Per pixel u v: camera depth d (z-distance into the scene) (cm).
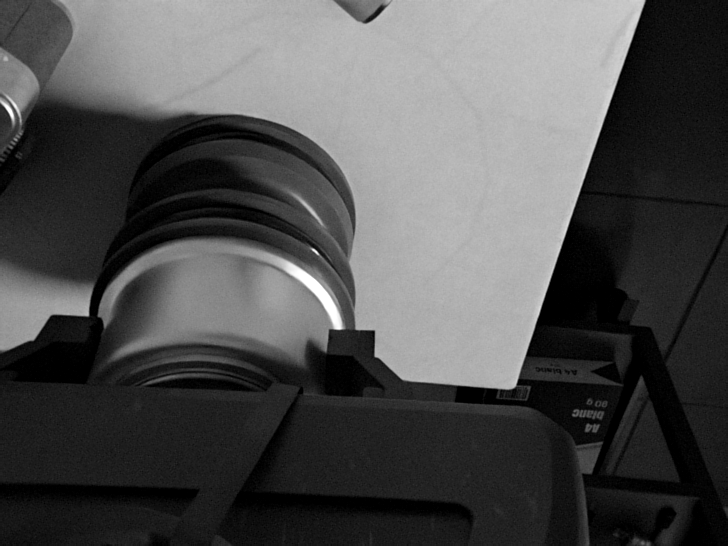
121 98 33.1
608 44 31.8
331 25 31.3
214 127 33.2
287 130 33.5
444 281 38.5
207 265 27.6
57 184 35.4
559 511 19.9
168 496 20.1
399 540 19.3
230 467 19.2
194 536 16.9
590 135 34.1
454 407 23.0
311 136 34.0
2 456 20.8
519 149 34.4
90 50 31.9
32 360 25.9
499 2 30.8
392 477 20.6
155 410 22.3
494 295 39.0
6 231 36.8
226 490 18.4
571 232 148.5
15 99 26.1
